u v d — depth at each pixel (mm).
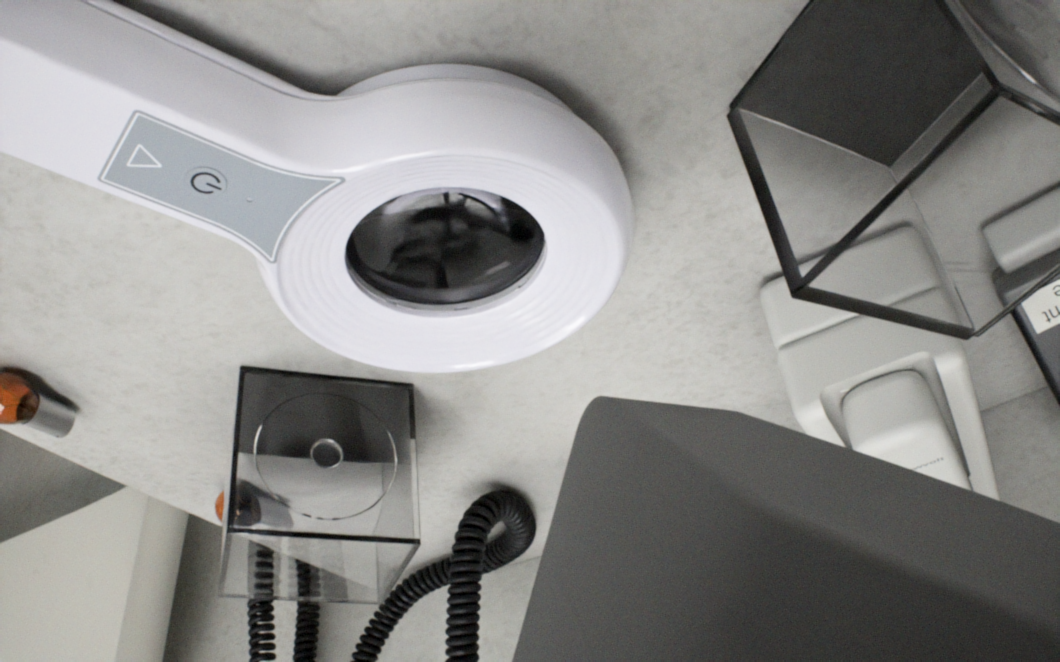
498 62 253
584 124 250
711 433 56
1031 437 458
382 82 249
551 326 302
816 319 328
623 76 262
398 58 248
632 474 56
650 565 52
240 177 226
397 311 296
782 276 348
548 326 302
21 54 185
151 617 579
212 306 333
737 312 371
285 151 224
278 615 679
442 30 242
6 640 728
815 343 324
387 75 250
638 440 56
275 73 247
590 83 263
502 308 299
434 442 438
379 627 562
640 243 328
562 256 278
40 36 187
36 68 189
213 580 735
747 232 328
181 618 734
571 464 67
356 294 285
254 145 218
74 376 361
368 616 634
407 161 231
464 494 492
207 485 455
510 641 567
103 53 197
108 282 314
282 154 223
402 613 567
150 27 212
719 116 279
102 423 395
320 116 232
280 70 247
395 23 238
